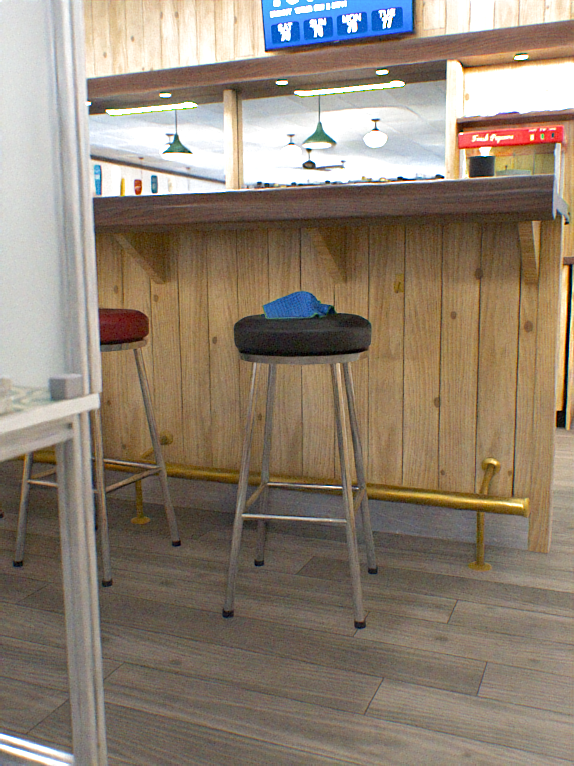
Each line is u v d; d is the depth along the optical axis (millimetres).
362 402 2540
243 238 2616
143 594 2113
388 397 2504
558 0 4326
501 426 2379
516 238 2281
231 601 1969
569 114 4191
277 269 2585
